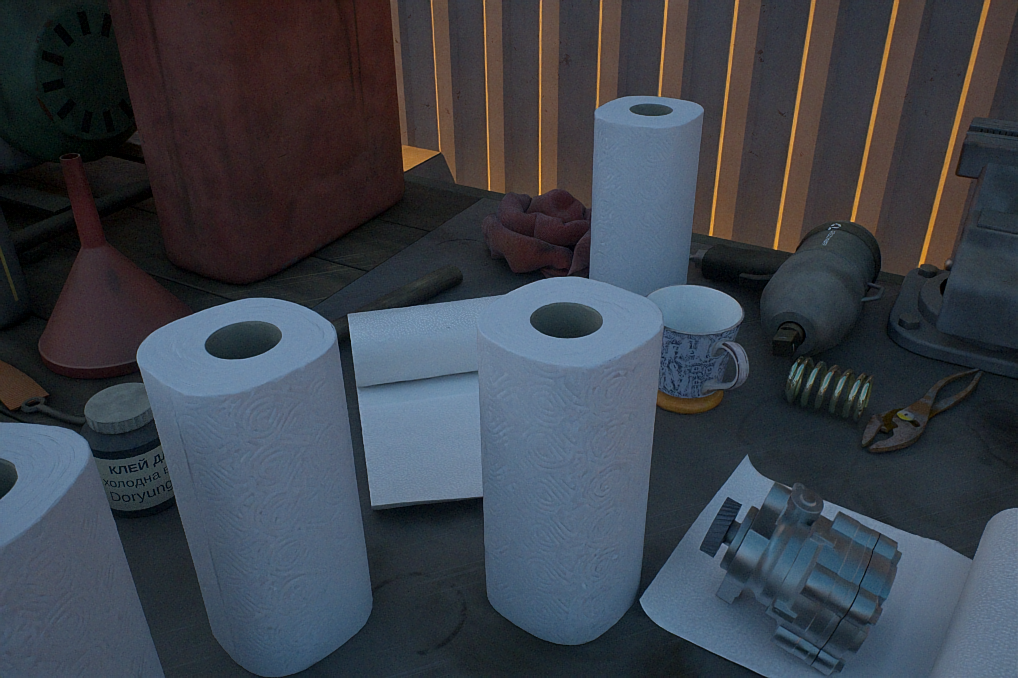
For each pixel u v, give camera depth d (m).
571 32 2.667
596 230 0.947
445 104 2.998
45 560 0.400
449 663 0.599
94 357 0.901
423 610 0.639
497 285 1.071
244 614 0.562
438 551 0.689
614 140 0.882
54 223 1.160
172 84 0.960
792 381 0.825
